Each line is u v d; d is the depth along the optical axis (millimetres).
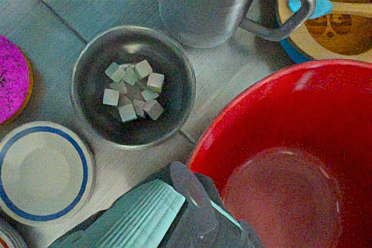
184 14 344
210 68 422
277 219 408
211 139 297
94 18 414
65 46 409
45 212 361
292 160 416
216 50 424
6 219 387
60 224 392
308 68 278
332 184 416
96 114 384
